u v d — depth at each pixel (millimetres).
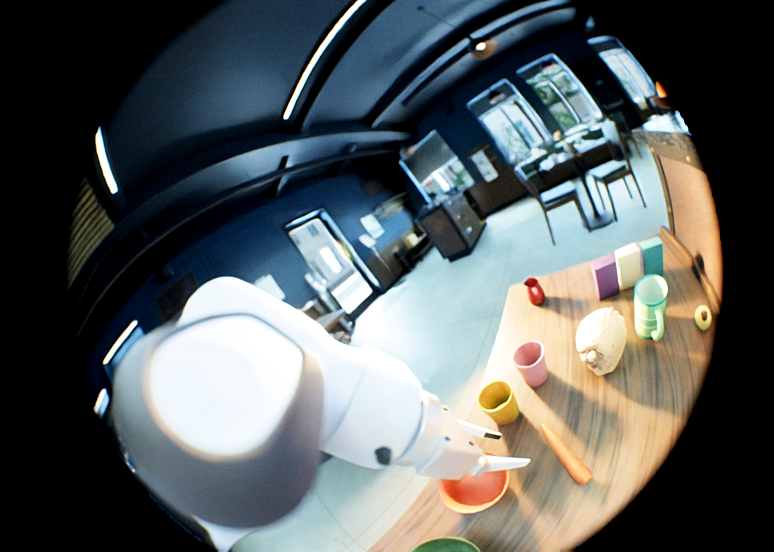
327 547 280
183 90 435
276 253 3170
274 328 88
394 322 2728
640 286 195
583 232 1398
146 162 626
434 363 1482
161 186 930
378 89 2320
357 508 568
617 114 919
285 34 635
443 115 3740
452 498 193
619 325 199
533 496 126
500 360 480
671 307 124
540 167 3157
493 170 3869
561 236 1661
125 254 928
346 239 4166
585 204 1710
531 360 378
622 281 296
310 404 64
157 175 877
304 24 615
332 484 791
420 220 3258
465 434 132
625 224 930
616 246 917
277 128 1927
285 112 1402
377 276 4398
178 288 1921
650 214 661
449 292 2453
